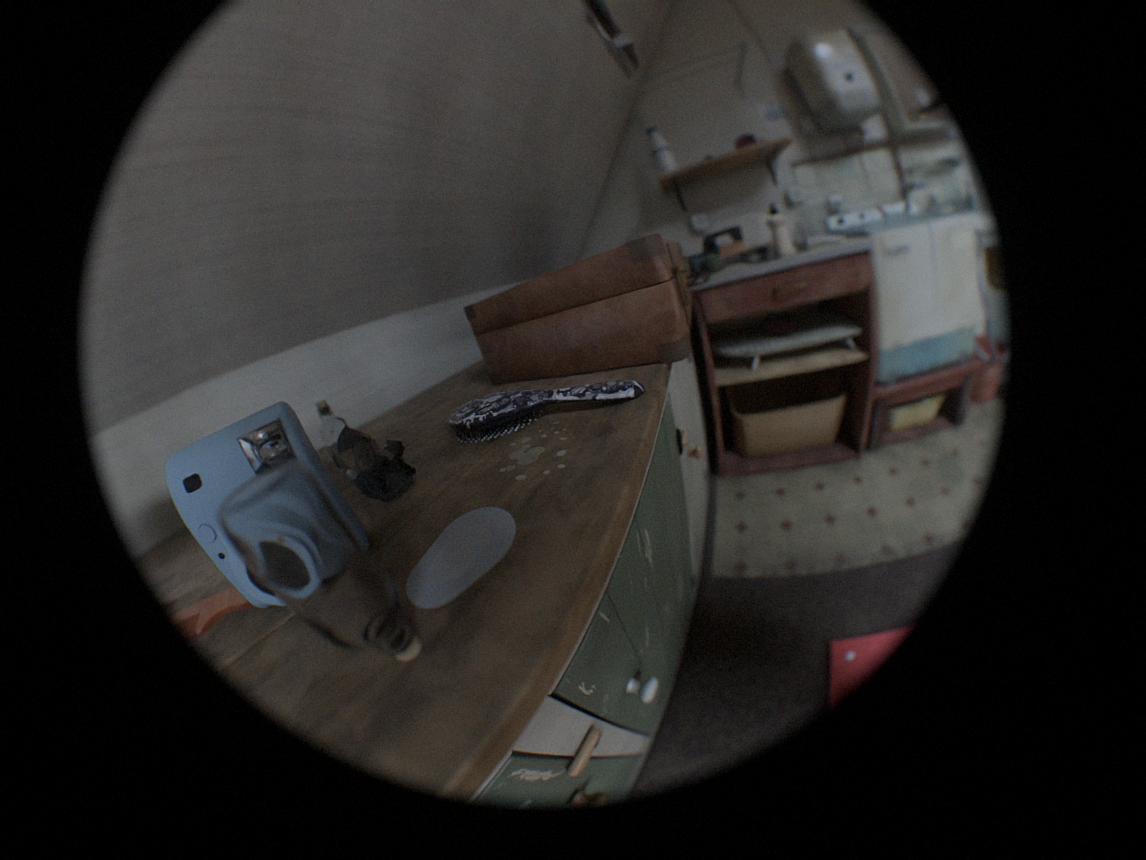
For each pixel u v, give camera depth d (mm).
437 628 84
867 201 669
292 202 311
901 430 554
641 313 311
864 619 198
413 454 295
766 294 699
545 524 141
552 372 407
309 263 392
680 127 1030
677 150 1083
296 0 111
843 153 658
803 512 614
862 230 534
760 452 918
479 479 209
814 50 415
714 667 330
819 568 413
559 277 350
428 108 412
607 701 118
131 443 127
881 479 491
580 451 205
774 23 537
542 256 1169
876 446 597
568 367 389
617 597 158
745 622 407
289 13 119
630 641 170
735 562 600
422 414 454
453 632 81
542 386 392
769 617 382
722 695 249
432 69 359
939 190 382
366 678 53
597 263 318
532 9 393
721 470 962
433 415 427
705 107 930
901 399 518
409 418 454
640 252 287
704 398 1284
